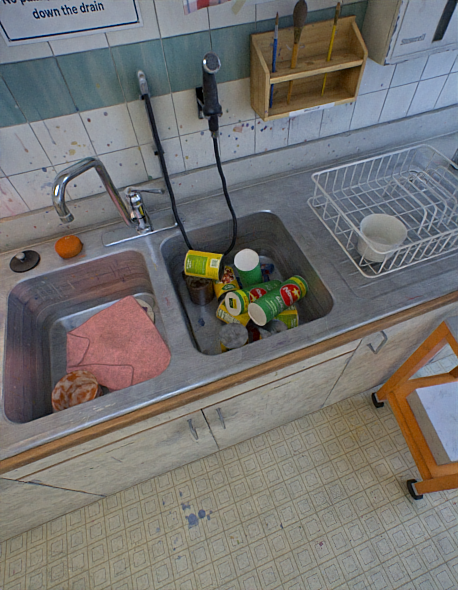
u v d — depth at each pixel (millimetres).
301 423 1515
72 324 1024
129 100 774
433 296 804
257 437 1487
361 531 1276
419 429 1274
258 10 727
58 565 1257
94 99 747
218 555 1251
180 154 925
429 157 1137
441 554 1232
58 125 762
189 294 1024
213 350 956
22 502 936
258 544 1265
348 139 1074
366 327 766
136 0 644
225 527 1300
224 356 736
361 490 1353
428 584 1187
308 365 897
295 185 1070
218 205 1028
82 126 781
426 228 947
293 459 1430
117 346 959
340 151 1102
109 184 757
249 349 743
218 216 999
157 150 862
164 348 963
